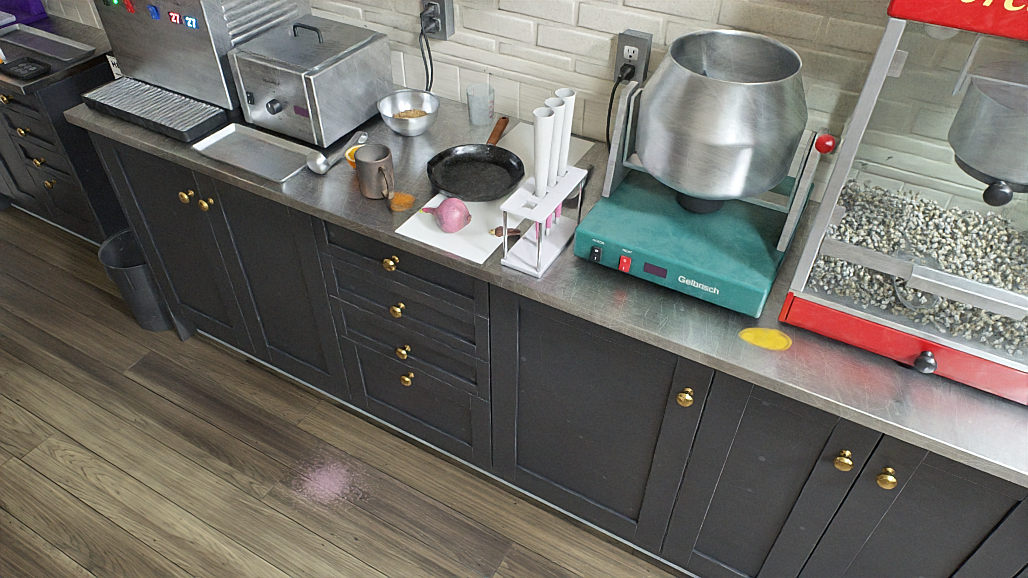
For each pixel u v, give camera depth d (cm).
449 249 144.4
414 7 183.0
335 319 187.9
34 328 254.0
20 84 222.5
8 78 225.6
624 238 134.0
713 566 168.4
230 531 195.6
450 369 175.9
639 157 132.5
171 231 206.3
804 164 124.8
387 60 180.7
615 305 132.5
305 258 177.3
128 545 192.2
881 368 121.3
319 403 229.7
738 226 137.3
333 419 224.9
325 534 195.3
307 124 169.0
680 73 118.3
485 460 192.7
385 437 219.9
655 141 124.7
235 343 244.2
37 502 201.7
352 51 169.2
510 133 180.4
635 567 189.1
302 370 216.0
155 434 219.8
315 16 183.5
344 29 177.2
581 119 177.7
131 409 227.0
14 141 256.0
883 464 123.6
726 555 164.5
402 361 183.6
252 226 182.4
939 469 118.3
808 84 145.9
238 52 168.4
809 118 149.5
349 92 171.8
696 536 164.6
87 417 224.4
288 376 238.2
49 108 231.0
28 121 241.2
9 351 245.4
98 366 240.7
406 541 194.0
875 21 133.1
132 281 235.0
